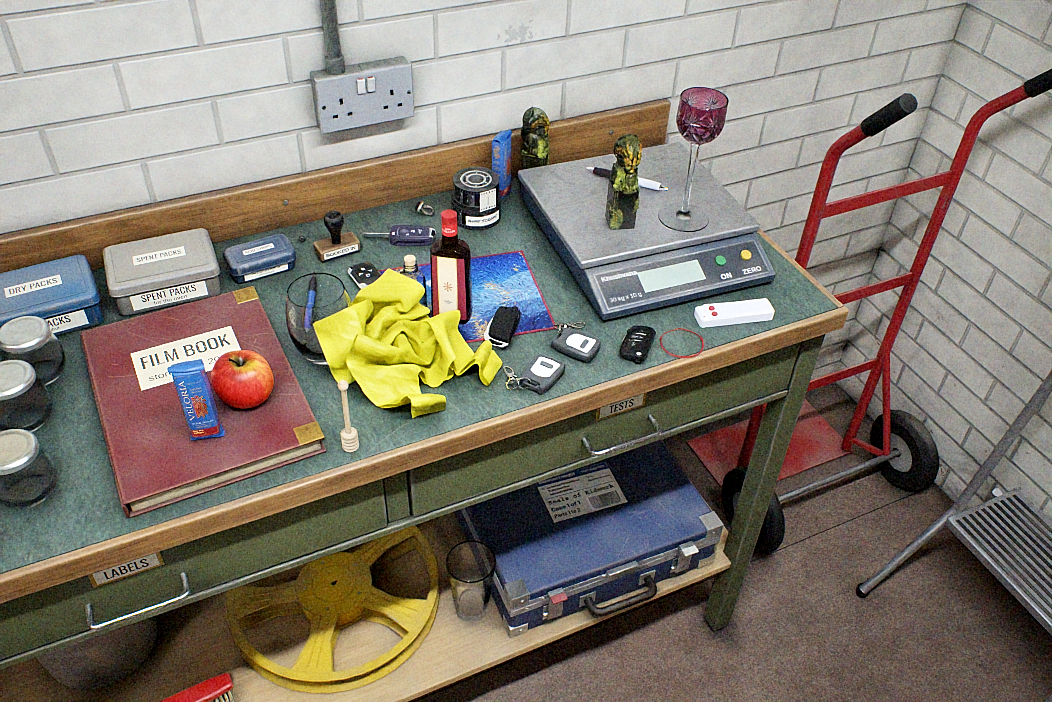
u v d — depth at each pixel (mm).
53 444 1135
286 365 1213
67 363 1238
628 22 1543
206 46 1270
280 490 1096
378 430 1171
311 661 1594
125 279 1285
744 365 1395
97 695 1580
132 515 1059
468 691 1872
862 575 2110
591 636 1972
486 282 1395
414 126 1491
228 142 1371
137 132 1303
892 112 1435
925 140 2054
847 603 2054
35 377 1123
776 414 1542
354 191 1497
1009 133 1856
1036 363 1945
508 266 1426
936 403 2240
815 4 1694
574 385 1243
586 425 1316
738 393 1436
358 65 1378
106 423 1127
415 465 1170
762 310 1346
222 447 1106
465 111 1514
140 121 1296
